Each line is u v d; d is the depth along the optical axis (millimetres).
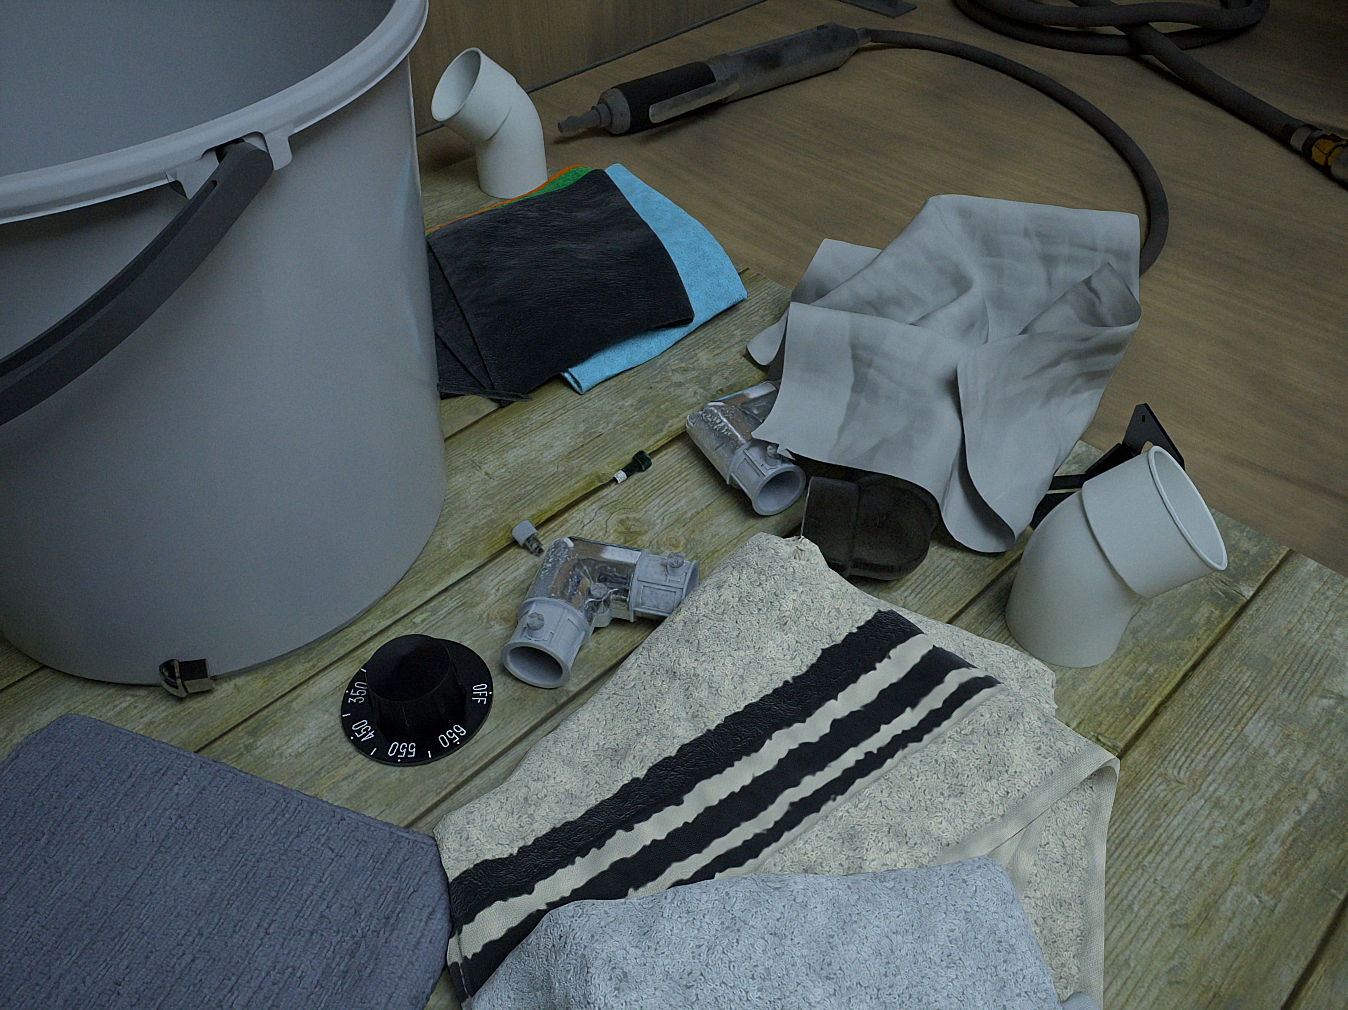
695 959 304
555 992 312
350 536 439
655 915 317
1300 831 402
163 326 323
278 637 447
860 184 768
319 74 316
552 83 900
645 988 298
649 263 616
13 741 437
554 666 454
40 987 348
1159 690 448
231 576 409
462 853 365
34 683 458
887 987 305
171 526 378
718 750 391
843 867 359
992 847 366
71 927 362
